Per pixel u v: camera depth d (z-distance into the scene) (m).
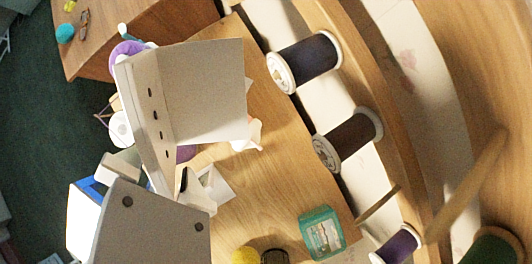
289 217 0.494
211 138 0.224
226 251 0.498
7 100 1.141
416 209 0.120
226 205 0.486
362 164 0.298
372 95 0.112
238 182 0.481
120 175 0.107
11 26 1.050
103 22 0.482
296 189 0.488
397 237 0.137
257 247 0.500
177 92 0.193
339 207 0.497
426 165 0.138
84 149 1.239
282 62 0.105
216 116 0.212
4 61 1.089
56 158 1.233
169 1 0.534
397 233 0.142
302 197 0.490
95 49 0.490
